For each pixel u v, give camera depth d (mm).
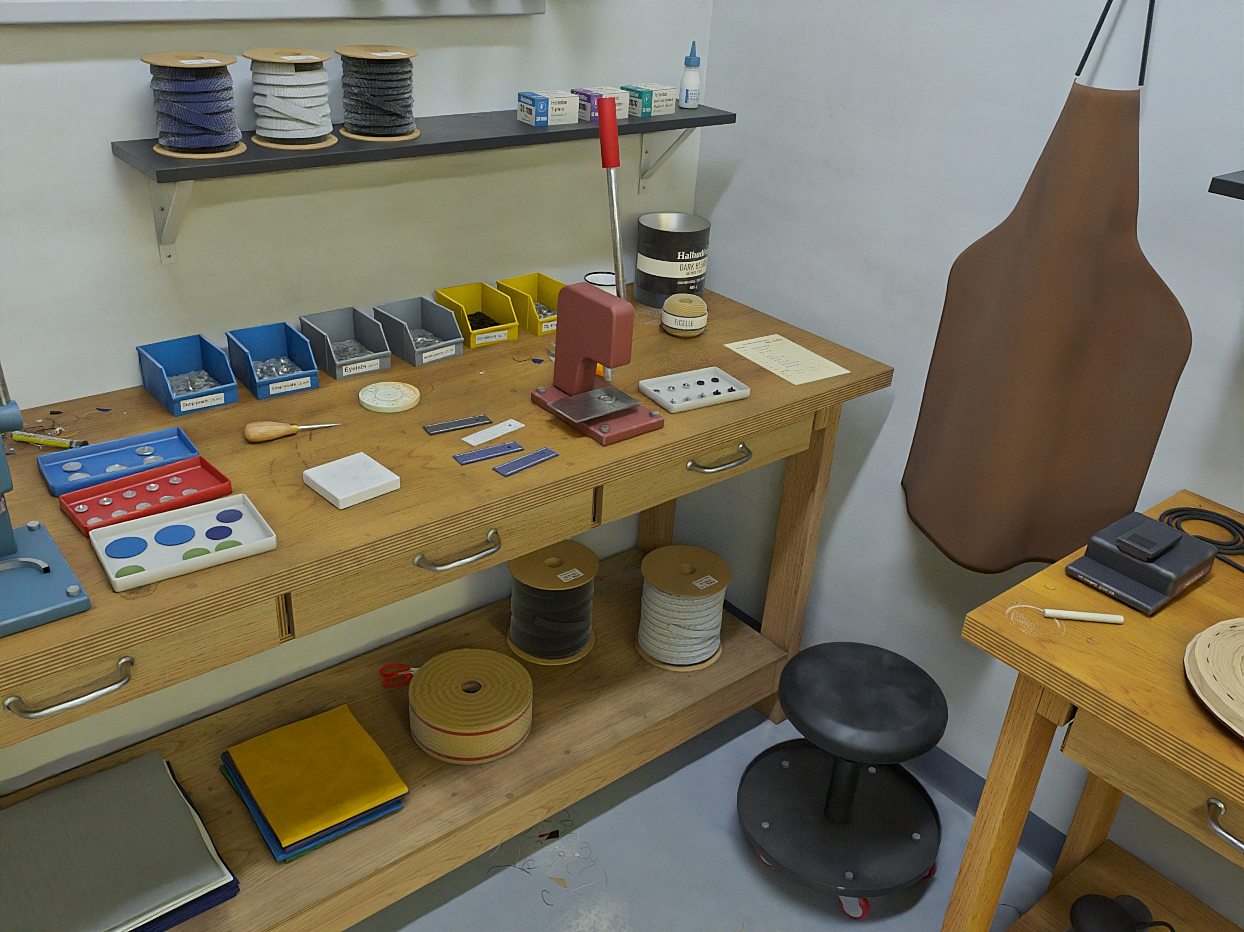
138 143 1619
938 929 2007
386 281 2021
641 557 2681
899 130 1973
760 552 2584
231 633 1412
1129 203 1652
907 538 2214
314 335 1888
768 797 2156
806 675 1984
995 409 1780
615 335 1677
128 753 1994
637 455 1692
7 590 1248
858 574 2349
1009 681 2107
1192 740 1196
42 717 1289
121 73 1593
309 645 2261
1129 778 1330
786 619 2351
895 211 2026
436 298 2085
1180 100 1586
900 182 2001
